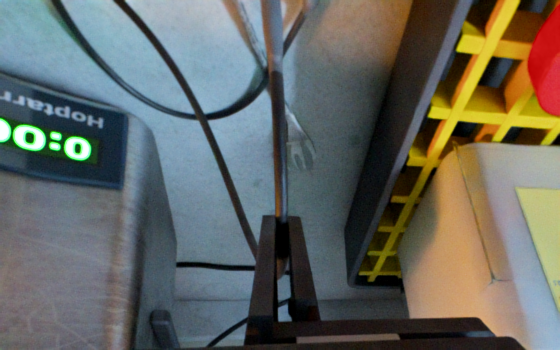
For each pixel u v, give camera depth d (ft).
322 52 0.933
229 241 1.529
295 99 1.027
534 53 0.741
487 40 0.726
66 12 0.834
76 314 0.738
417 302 1.103
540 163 0.922
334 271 1.834
